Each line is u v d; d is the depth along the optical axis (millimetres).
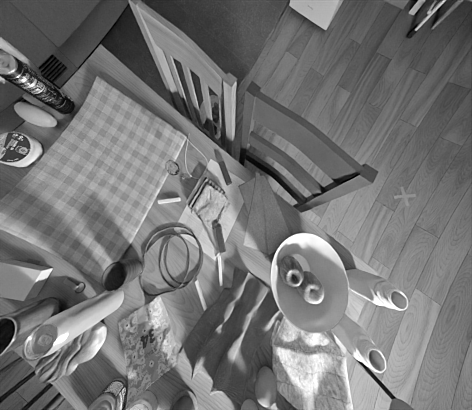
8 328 465
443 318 1175
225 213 543
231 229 534
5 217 533
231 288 493
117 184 553
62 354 453
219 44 1542
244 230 533
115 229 525
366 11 1548
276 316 492
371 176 352
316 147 392
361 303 496
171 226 534
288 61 1503
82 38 1454
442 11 1515
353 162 357
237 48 1533
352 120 1403
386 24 1523
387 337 1156
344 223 1271
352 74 1467
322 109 1425
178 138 569
